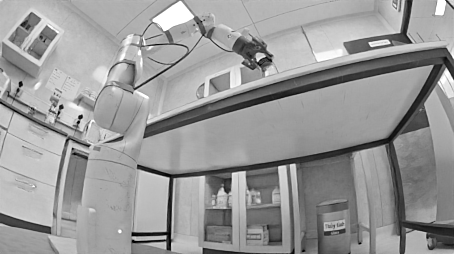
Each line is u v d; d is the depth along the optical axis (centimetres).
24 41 86.1
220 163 118.8
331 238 95.4
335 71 37.5
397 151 108.5
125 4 183.2
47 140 98.9
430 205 74.1
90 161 23.7
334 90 46.7
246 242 123.7
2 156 58.1
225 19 224.2
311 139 81.5
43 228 80.1
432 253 32.1
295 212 108.5
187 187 224.4
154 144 87.1
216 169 135.0
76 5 158.2
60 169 144.1
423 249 42.2
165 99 318.6
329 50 192.5
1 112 59.3
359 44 156.3
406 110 52.4
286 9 202.7
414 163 95.8
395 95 44.7
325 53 194.1
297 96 50.6
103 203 21.5
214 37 66.6
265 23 228.1
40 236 20.7
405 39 123.2
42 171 90.3
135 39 52.1
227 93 50.7
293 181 117.1
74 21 165.3
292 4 193.9
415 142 99.7
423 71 30.9
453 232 16.1
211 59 294.4
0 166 55.6
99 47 209.5
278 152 98.7
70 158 158.6
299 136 78.1
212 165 123.8
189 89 293.3
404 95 43.7
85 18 181.9
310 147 92.1
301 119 63.6
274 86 44.9
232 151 96.2
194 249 160.5
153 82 309.9
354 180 129.2
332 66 38.0
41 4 107.7
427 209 74.9
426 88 34.6
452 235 16.1
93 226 19.3
